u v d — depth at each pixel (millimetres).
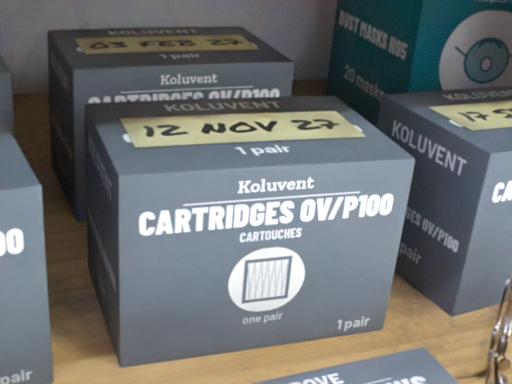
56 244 445
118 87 438
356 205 358
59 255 435
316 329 387
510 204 402
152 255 331
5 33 630
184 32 513
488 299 432
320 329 388
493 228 404
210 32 520
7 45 636
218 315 360
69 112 446
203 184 323
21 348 324
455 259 411
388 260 382
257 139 354
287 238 353
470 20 591
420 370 273
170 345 359
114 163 317
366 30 645
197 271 344
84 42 468
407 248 445
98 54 450
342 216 358
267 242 350
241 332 370
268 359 374
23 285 310
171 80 450
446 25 585
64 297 400
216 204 330
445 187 407
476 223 395
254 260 352
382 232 372
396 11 600
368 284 385
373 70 643
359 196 356
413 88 602
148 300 342
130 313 342
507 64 627
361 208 360
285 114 388
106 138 339
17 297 311
